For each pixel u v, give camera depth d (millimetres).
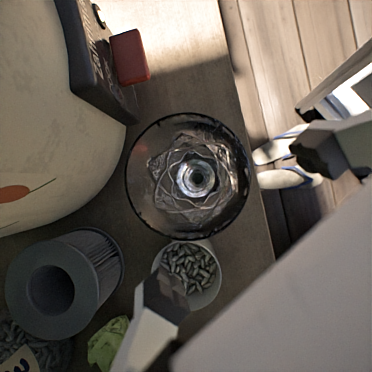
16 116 112
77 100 153
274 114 779
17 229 183
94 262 234
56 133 141
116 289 278
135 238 278
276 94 775
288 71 768
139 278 279
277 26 767
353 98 611
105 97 162
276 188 772
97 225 283
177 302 82
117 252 275
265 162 772
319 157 76
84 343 291
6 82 103
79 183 194
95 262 237
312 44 757
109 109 183
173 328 82
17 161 123
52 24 132
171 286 90
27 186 140
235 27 783
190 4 260
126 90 206
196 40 260
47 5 133
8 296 225
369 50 421
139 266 279
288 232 802
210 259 230
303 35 759
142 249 277
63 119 143
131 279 281
